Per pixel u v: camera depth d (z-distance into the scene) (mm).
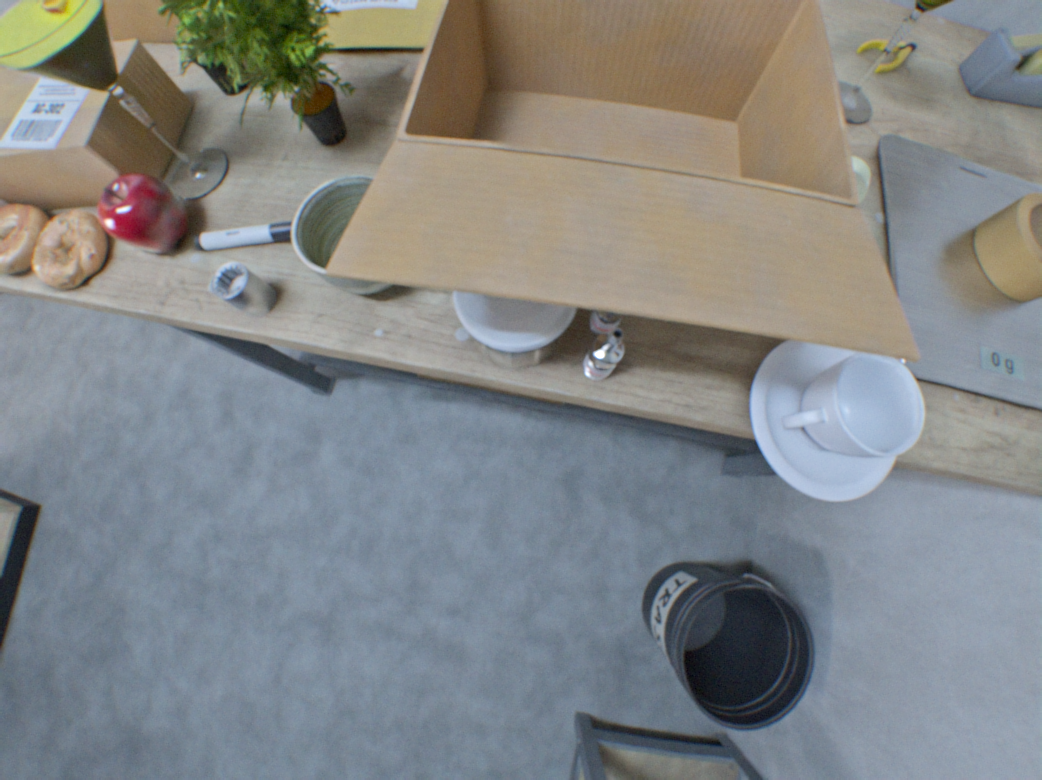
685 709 1048
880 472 311
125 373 1278
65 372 1283
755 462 1021
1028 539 450
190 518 1173
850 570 769
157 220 338
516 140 401
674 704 1052
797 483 310
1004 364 330
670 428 1050
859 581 738
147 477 1200
